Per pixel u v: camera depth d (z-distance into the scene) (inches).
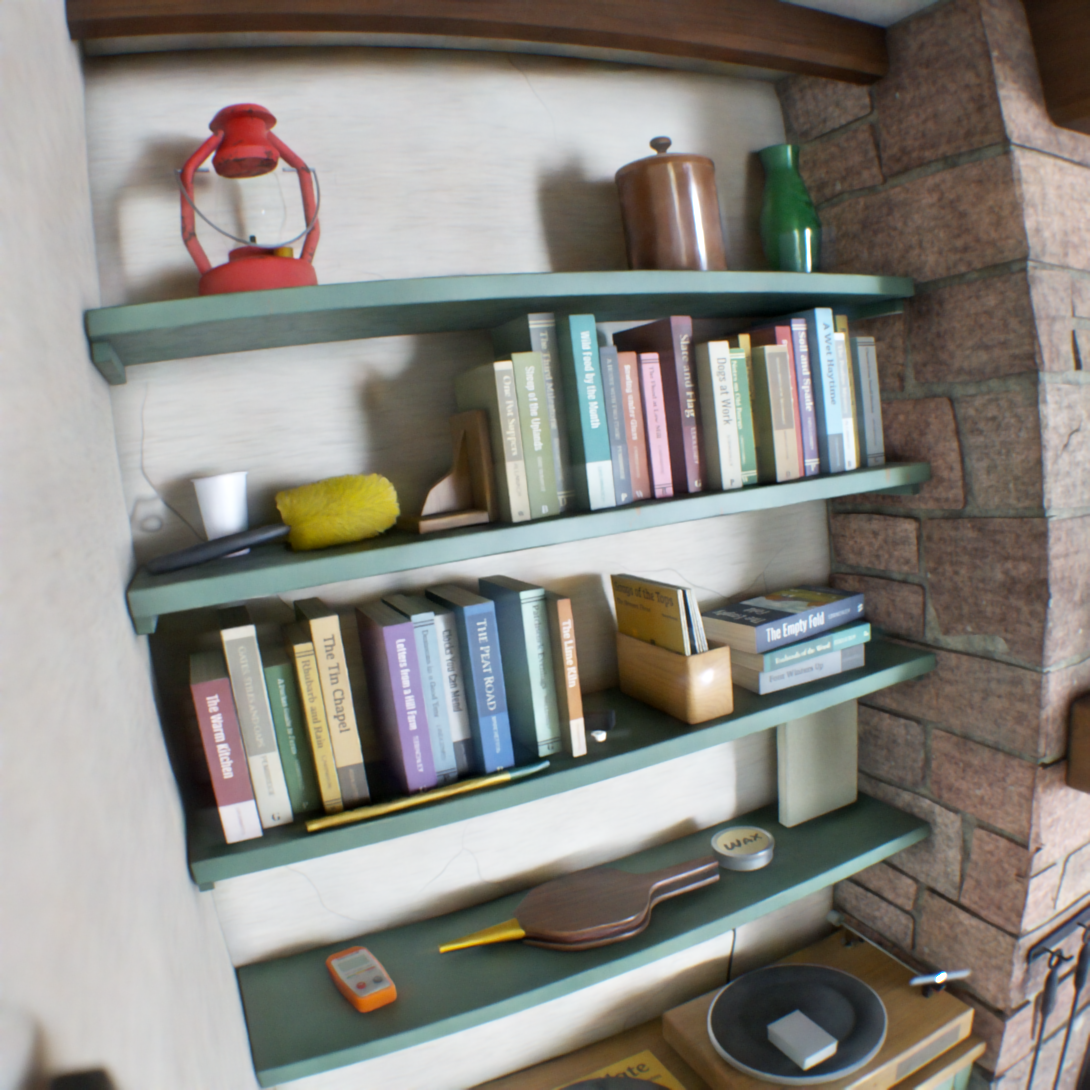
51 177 22.27
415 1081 47.52
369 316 34.55
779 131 50.04
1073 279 37.72
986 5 33.71
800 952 54.56
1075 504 39.22
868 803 52.81
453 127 42.00
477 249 43.36
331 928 44.52
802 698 42.95
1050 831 41.93
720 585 51.89
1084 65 33.03
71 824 13.06
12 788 9.77
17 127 16.41
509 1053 50.02
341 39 38.39
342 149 40.07
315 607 37.23
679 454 41.34
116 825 17.71
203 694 32.45
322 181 39.87
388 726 37.84
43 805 11.25
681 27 35.56
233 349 38.05
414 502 43.75
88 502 24.01
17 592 12.54
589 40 35.49
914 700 49.17
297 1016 37.88
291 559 33.45
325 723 34.94
